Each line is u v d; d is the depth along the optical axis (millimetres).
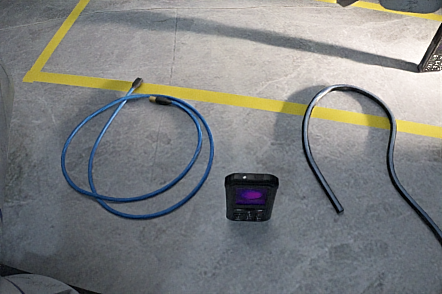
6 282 289
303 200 520
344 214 505
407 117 600
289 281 456
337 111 609
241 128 594
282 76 658
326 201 517
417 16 763
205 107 621
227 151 570
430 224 480
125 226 504
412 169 542
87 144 585
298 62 678
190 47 710
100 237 495
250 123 599
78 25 770
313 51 695
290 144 574
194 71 671
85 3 818
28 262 474
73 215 514
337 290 446
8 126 333
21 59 715
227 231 497
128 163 562
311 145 572
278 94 634
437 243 473
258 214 471
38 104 640
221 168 553
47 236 496
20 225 506
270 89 641
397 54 690
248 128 594
